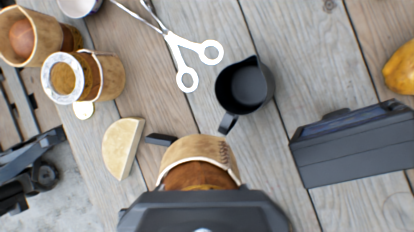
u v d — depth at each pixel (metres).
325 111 0.478
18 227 1.868
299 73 0.482
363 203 0.478
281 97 0.496
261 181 0.526
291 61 0.483
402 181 0.456
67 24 0.585
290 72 0.486
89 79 0.485
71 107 0.632
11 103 1.586
